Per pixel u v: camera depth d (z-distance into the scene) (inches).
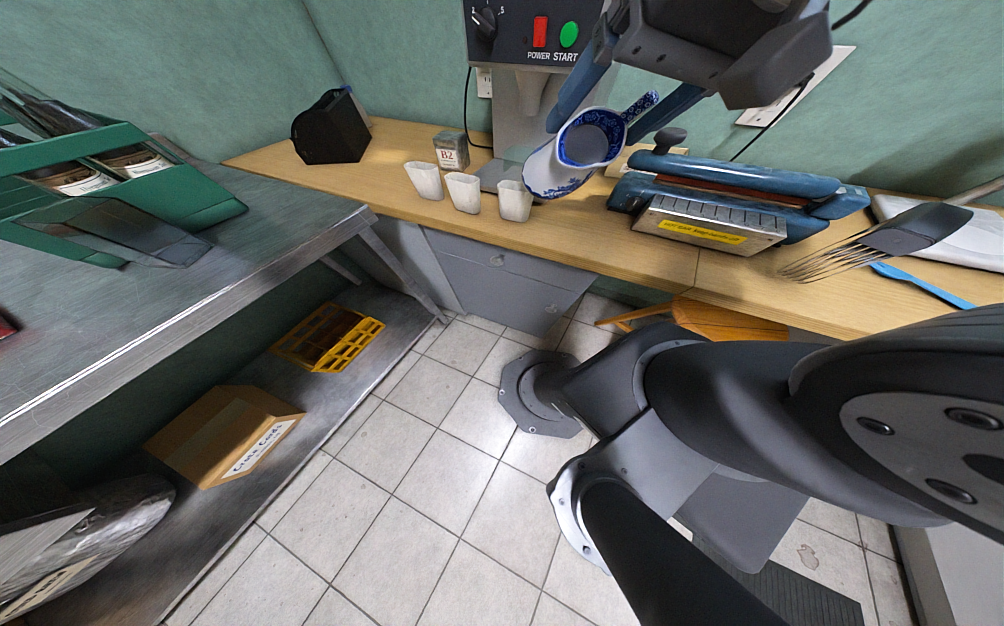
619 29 5.22
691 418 7.04
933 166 16.22
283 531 29.00
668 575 3.78
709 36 4.91
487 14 10.62
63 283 11.87
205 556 22.85
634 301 47.02
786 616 24.50
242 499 25.40
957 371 3.06
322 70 25.79
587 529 6.18
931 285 11.86
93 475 26.97
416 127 27.73
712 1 4.27
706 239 13.55
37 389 8.67
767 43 3.63
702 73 5.83
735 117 17.83
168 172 12.06
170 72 18.29
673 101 7.47
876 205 15.88
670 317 46.87
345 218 15.15
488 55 12.16
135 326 10.26
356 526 29.18
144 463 27.48
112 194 11.09
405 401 37.98
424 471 32.42
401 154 23.21
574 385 9.53
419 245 24.27
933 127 14.79
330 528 29.11
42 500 11.35
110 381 9.86
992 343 2.95
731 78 3.95
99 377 9.53
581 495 6.89
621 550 4.69
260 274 12.60
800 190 11.77
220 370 32.91
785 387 5.44
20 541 10.18
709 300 13.08
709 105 17.79
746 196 13.37
